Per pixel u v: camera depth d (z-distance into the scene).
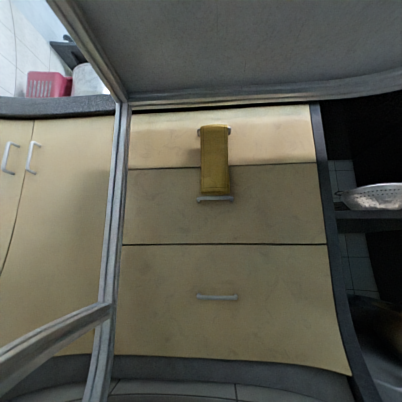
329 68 0.535
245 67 0.530
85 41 0.432
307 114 0.684
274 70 0.538
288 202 0.628
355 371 0.531
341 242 1.123
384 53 0.519
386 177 0.979
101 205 0.681
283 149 0.665
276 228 0.615
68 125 0.759
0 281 0.656
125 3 0.402
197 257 0.617
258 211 0.630
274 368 0.567
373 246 1.066
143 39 0.460
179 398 0.521
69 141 0.744
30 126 0.773
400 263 0.939
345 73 0.552
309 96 0.585
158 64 0.521
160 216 0.655
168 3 0.398
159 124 0.726
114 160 0.569
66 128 0.757
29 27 1.248
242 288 0.588
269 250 0.603
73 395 0.568
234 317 0.574
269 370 0.567
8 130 0.776
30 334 0.317
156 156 0.701
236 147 0.682
